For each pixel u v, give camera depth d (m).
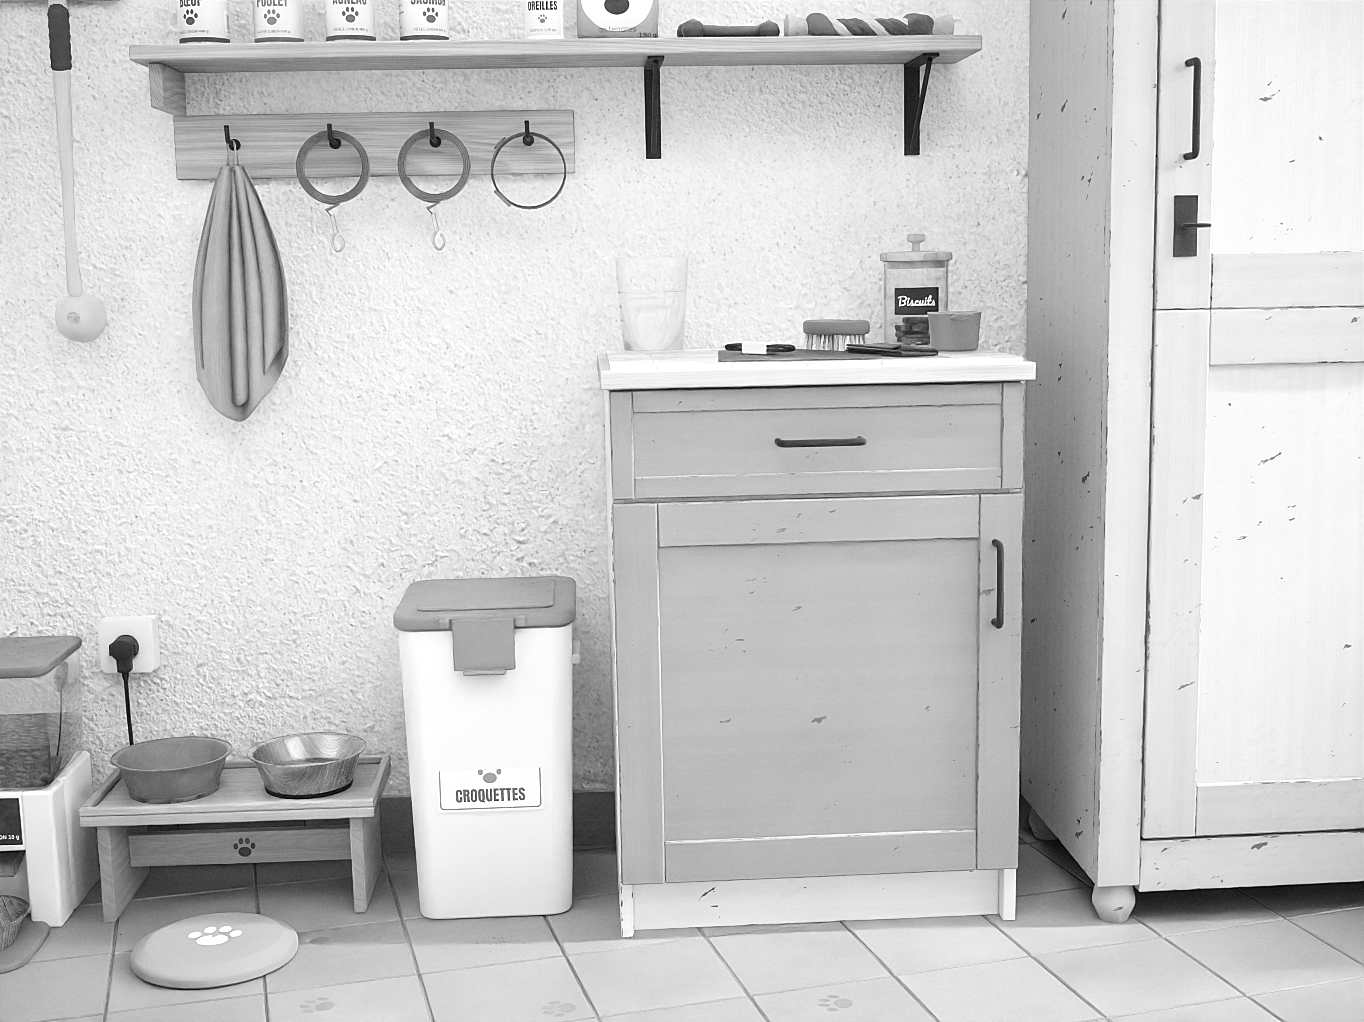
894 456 2.270
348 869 2.648
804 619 2.297
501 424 2.636
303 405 2.612
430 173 2.555
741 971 2.245
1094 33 2.259
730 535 2.268
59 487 2.606
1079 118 2.339
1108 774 2.331
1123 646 2.305
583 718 2.715
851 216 2.624
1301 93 2.215
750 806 2.332
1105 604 2.295
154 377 2.591
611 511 2.272
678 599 2.282
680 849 2.329
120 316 2.574
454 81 2.555
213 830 2.538
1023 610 2.718
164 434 2.605
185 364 2.591
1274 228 2.239
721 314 2.633
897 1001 2.145
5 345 2.569
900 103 2.603
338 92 2.546
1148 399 2.256
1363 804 2.361
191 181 2.551
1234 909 2.420
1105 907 2.373
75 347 2.576
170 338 2.584
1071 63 2.369
